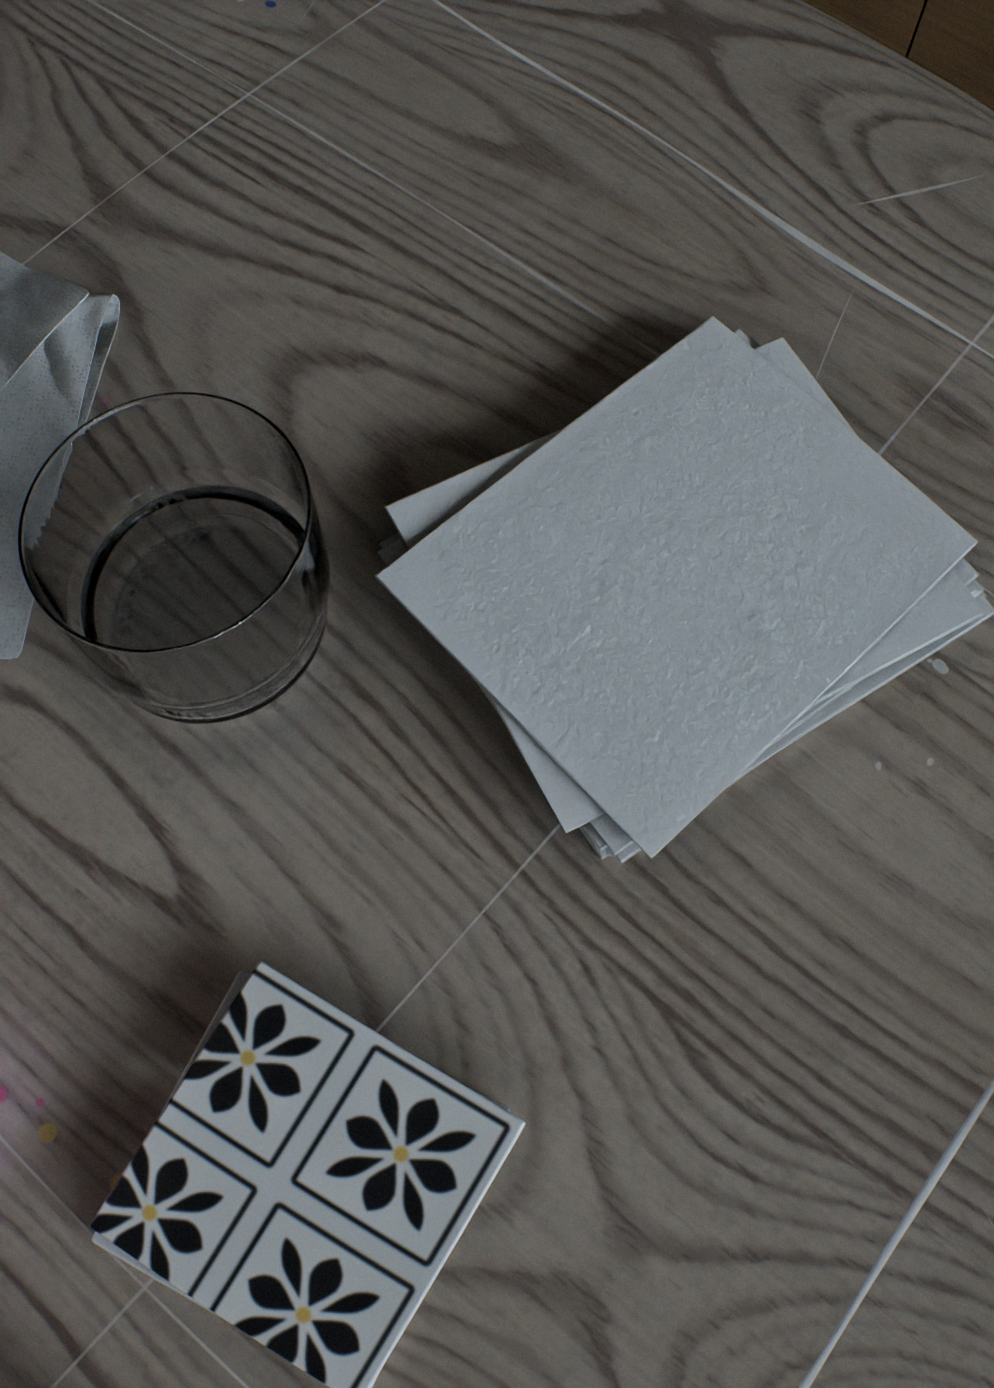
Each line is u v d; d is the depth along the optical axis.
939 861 0.357
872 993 0.342
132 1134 0.324
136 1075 0.330
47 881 0.350
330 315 0.428
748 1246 0.315
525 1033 0.337
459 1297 0.310
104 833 0.356
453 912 0.349
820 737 0.371
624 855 0.353
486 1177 0.309
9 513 0.393
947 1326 0.307
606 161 0.460
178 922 0.347
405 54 0.483
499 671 0.361
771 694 0.359
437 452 0.407
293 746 0.367
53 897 0.348
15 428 0.403
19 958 0.341
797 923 0.349
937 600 0.375
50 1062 0.331
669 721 0.356
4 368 0.405
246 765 0.365
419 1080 0.318
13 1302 0.305
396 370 0.420
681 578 0.373
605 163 0.459
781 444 0.392
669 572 0.374
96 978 0.340
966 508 0.403
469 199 0.451
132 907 0.348
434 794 0.362
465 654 0.363
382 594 0.387
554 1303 0.309
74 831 0.356
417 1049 0.335
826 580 0.374
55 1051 0.332
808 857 0.357
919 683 0.378
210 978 0.341
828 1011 0.340
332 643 0.380
